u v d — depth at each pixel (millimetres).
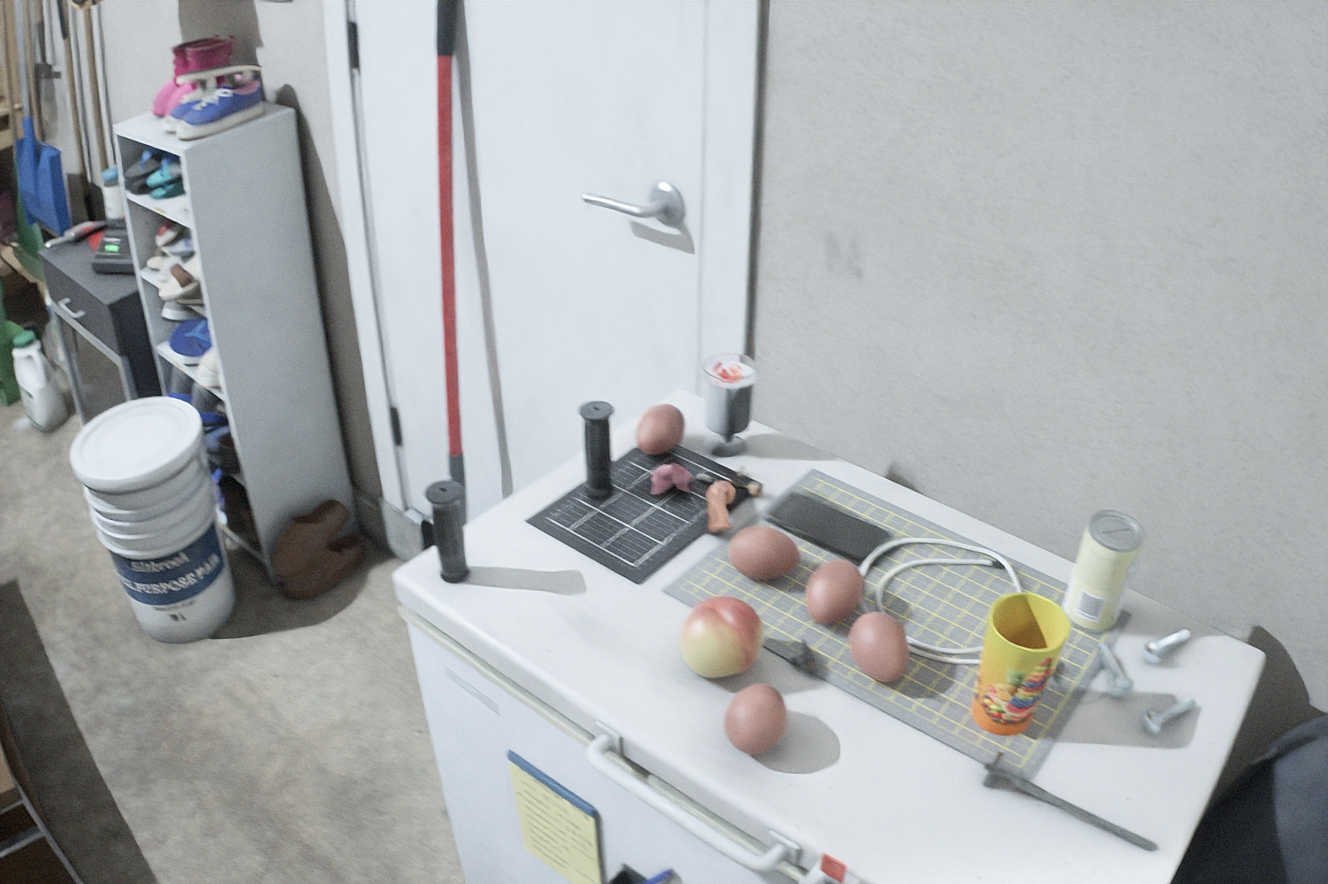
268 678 2220
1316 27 825
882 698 1047
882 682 1065
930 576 1200
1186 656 1080
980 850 890
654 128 1489
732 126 1384
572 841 1212
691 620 1054
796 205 1392
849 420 1495
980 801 937
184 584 2210
